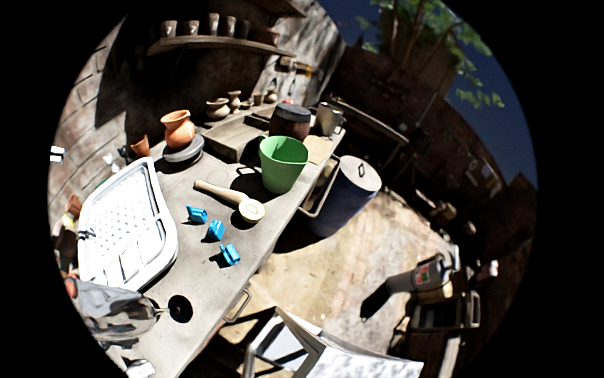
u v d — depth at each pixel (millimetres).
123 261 117
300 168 295
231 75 559
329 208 949
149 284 147
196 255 224
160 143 402
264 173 326
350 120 2508
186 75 352
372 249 1262
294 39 689
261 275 928
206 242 247
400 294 952
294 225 1269
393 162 2391
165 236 177
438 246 1478
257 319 708
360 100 2135
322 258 1116
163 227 186
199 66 372
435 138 1713
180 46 188
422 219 1796
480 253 1156
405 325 716
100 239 109
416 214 1839
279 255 1062
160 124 389
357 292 952
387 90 1720
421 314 774
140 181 238
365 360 128
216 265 225
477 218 1502
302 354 445
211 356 422
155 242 176
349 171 781
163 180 306
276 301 824
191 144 345
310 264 1063
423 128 1769
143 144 297
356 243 1277
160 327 104
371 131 2430
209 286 196
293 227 1254
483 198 1386
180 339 108
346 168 794
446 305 601
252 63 611
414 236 1503
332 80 2032
